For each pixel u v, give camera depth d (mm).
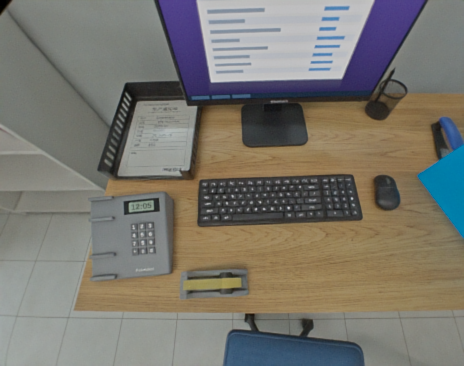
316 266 525
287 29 410
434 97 744
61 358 1064
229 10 379
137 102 740
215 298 500
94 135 926
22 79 620
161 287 510
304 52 451
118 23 608
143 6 570
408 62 718
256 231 562
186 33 411
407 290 500
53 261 1256
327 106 730
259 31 412
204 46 434
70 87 796
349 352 691
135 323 1125
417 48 673
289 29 410
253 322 1053
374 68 487
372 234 554
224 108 731
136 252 506
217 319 1129
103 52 688
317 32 416
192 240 554
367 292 500
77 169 832
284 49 445
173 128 692
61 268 1240
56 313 1146
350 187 583
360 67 485
